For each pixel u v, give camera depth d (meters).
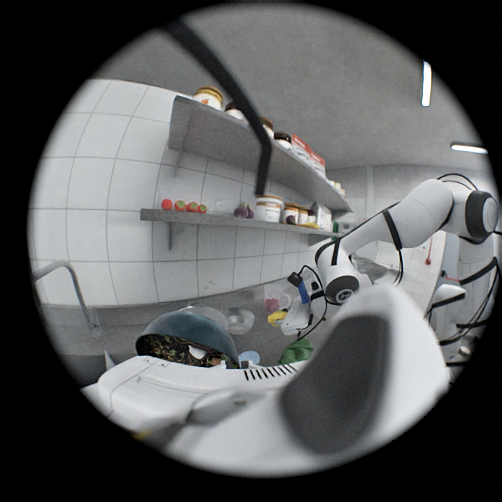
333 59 0.354
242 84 0.767
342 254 0.307
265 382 0.061
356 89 0.566
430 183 0.124
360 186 2.057
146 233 0.379
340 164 2.172
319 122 1.224
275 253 0.871
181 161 0.418
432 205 0.119
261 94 0.909
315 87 0.710
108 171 0.229
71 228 0.151
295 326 0.295
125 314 0.304
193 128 0.279
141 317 0.354
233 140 0.363
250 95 0.927
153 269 0.409
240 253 0.689
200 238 0.536
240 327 0.521
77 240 0.174
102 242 0.255
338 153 1.821
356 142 1.373
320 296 0.329
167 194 0.412
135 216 0.340
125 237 0.321
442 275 0.848
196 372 0.064
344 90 0.634
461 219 0.076
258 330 0.518
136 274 0.359
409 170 1.251
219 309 0.623
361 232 0.288
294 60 0.456
